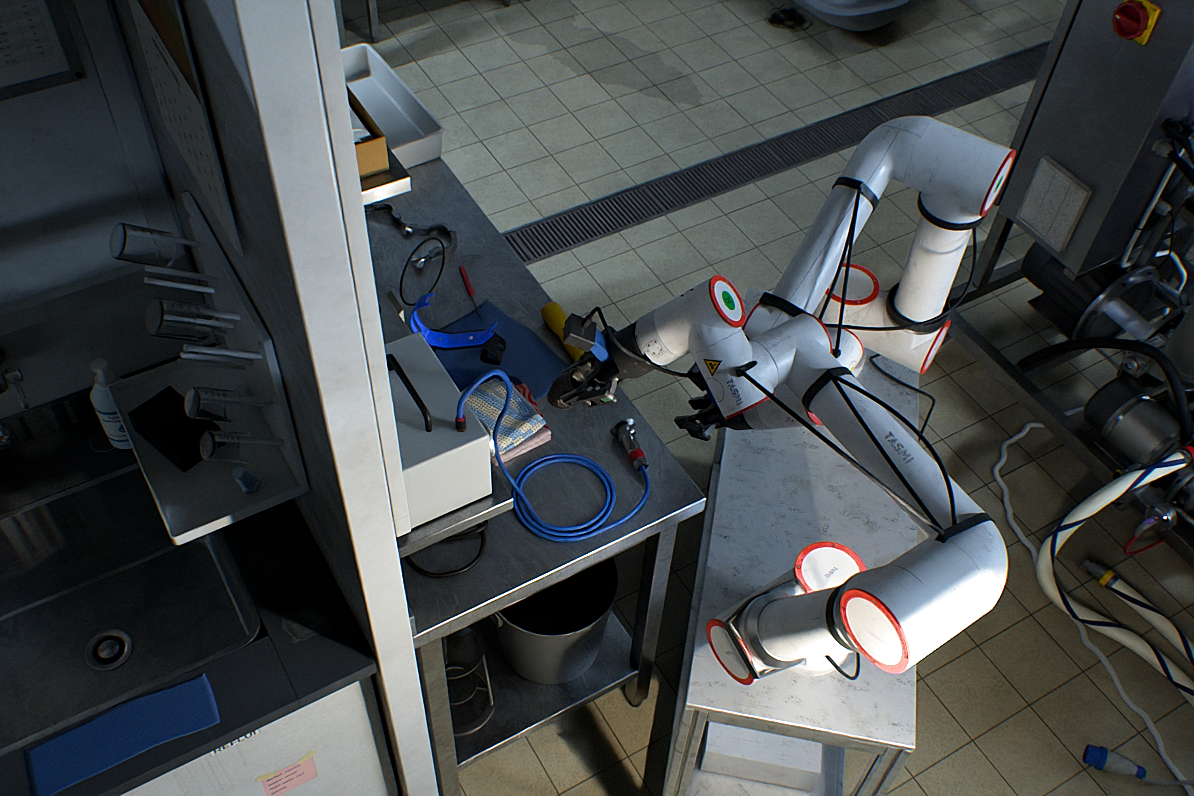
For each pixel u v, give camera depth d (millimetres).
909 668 1975
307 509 1824
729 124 4126
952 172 1874
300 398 1412
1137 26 2553
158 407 1705
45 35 1537
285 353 1379
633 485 2049
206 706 1701
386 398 1332
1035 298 3353
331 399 1284
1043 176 2978
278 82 971
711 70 4332
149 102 1626
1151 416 2887
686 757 2095
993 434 3264
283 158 1027
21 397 1793
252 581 1838
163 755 1653
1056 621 2888
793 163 4006
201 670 1738
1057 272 3206
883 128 1928
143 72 1558
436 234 2443
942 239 1991
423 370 1676
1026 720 2716
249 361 1592
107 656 2004
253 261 1325
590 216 3802
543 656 2380
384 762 2120
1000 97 4297
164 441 1666
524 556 1947
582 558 1953
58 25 1532
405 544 1658
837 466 2245
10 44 1522
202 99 1167
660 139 4055
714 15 4571
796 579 1818
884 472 1541
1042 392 3131
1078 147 2867
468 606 1882
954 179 1877
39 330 1869
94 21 1544
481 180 3875
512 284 2357
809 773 2363
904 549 2129
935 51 4473
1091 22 2697
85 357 1955
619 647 2571
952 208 1917
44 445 1992
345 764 2042
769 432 2291
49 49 1553
